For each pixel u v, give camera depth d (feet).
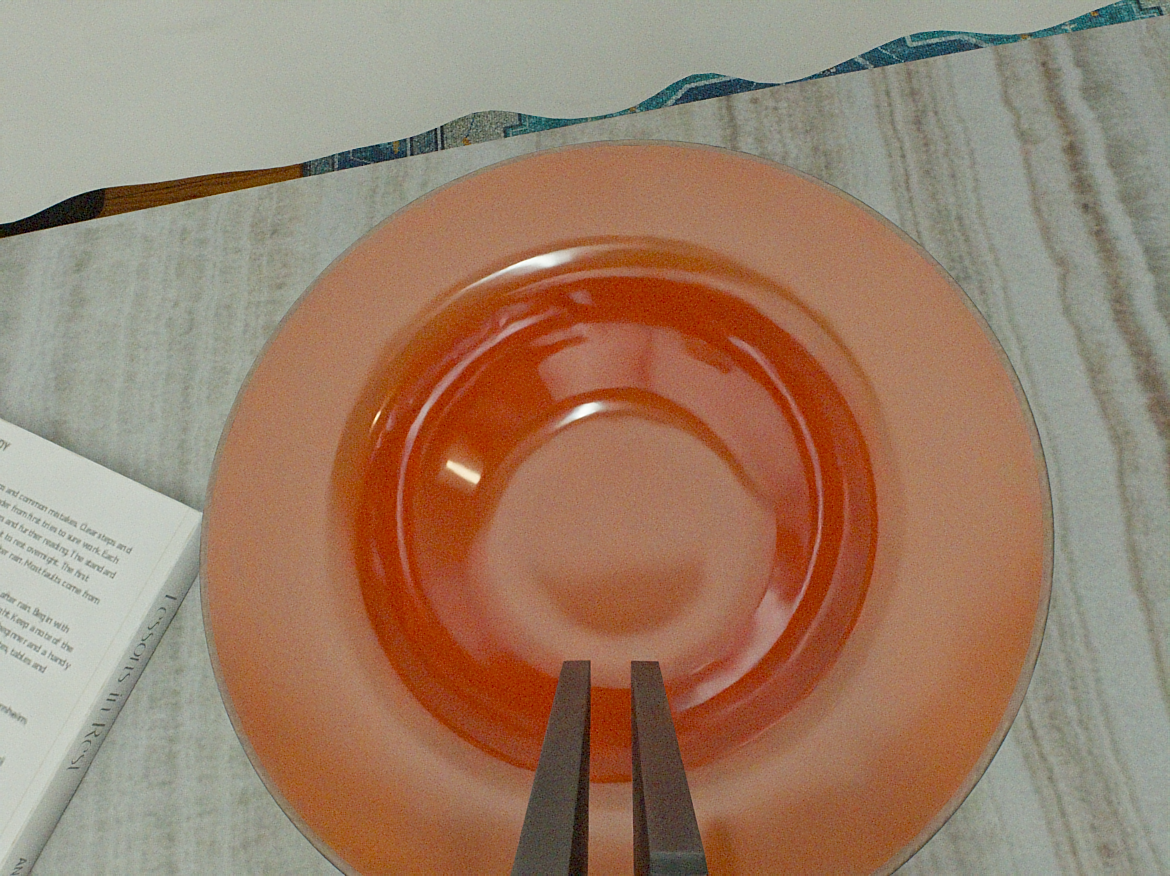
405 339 0.890
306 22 0.987
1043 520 0.724
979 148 1.053
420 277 0.902
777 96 1.119
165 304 1.140
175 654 0.977
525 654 0.893
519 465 0.972
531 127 4.109
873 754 0.692
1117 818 0.799
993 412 0.764
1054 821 0.805
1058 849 0.797
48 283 1.179
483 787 0.732
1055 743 0.827
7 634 0.957
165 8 0.939
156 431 1.077
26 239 1.211
